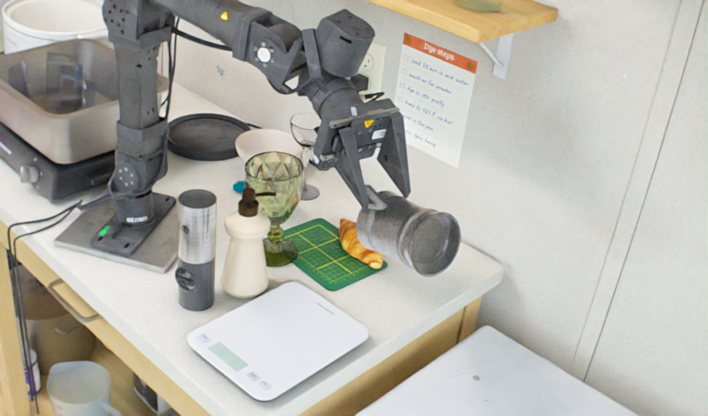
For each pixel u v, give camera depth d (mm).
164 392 1260
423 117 1475
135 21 1147
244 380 1081
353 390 1255
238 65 1790
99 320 1346
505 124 1359
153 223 1374
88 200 1450
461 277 1381
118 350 1330
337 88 1052
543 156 1327
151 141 1281
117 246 1305
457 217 1493
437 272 1000
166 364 1135
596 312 1340
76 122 1356
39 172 1425
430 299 1318
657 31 1129
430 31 1406
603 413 1201
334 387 1154
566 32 1230
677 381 1275
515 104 1334
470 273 1394
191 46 1888
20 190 1451
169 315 1208
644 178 1209
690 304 1221
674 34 1108
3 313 1746
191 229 1150
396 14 1446
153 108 1270
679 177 1174
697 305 1213
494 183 1412
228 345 1137
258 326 1181
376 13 1477
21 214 1386
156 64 1242
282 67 1069
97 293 1230
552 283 1391
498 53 1321
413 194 1551
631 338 1313
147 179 1294
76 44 1624
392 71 1493
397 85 1493
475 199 1452
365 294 1310
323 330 1190
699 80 1108
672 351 1266
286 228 1449
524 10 1193
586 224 1309
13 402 1869
